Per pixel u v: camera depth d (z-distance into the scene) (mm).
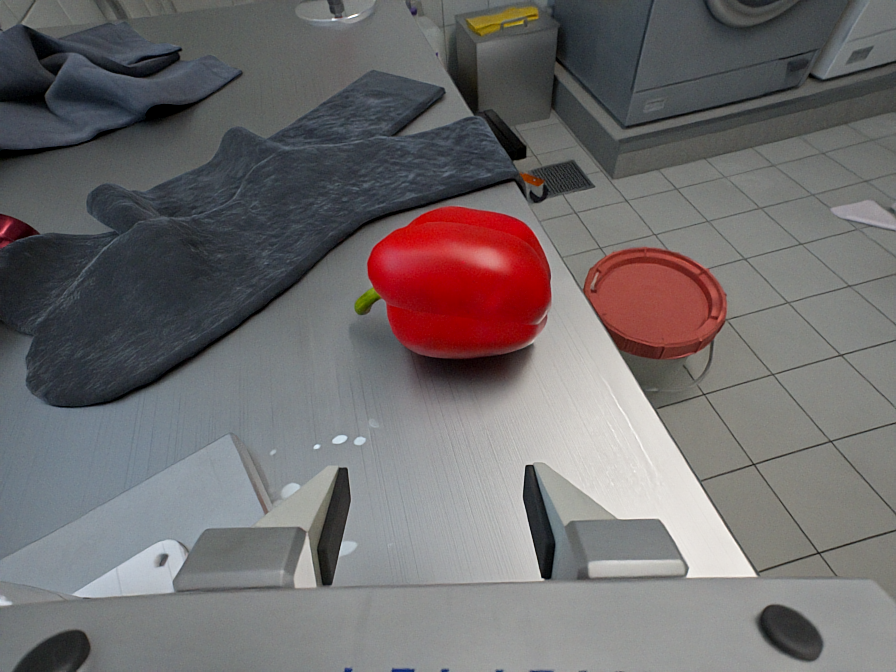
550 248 309
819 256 1520
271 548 77
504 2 2054
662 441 224
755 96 1842
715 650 58
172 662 55
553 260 302
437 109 430
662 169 1853
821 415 1193
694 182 1791
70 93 437
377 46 522
